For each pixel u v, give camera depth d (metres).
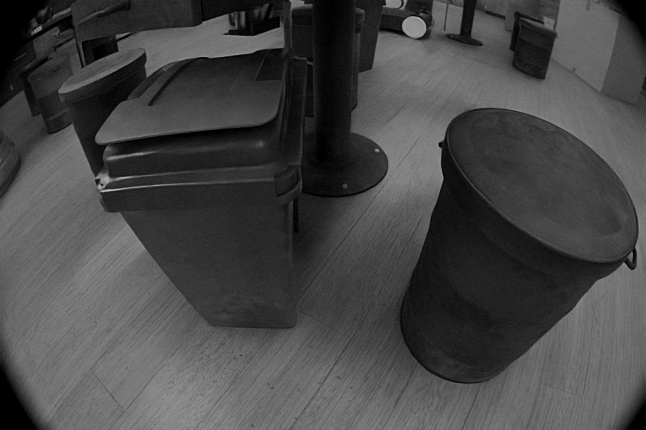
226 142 0.326
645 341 0.563
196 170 0.341
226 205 0.352
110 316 0.663
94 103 0.720
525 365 0.595
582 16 2.031
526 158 0.361
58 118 1.367
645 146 1.486
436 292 0.492
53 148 1.275
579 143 0.416
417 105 1.433
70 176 1.079
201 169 0.341
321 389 0.587
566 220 0.289
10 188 1.048
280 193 0.352
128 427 0.477
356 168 1.043
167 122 0.314
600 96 2.076
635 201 1.020
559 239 0.279
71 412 0.460
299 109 0.440
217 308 0.596
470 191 0.342
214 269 0.484
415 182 1.031
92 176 1.069
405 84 1.612
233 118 0.313
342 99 0.893
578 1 1.986
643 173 1.207
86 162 1.145
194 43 2.411
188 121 0.313
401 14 2.468
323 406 0.562
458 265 0.419
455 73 1.816
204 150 0.325
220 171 0.341
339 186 0.991
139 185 0.327
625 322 0.625
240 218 0.394
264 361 0.626
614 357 0.558
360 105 1.407
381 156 1.108
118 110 0.341
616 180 0.353
